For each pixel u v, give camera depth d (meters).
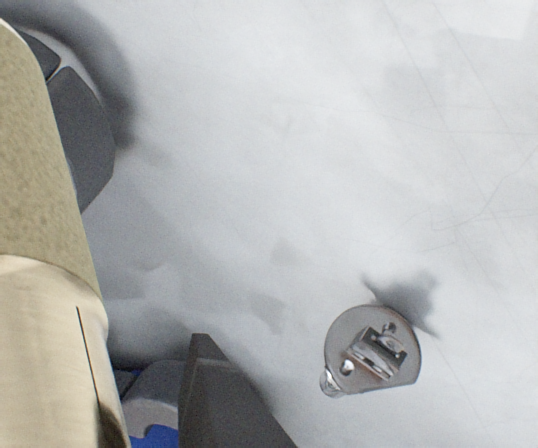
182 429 0.126
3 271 0.117
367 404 0.350
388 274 0.310
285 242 0.321
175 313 0.365
